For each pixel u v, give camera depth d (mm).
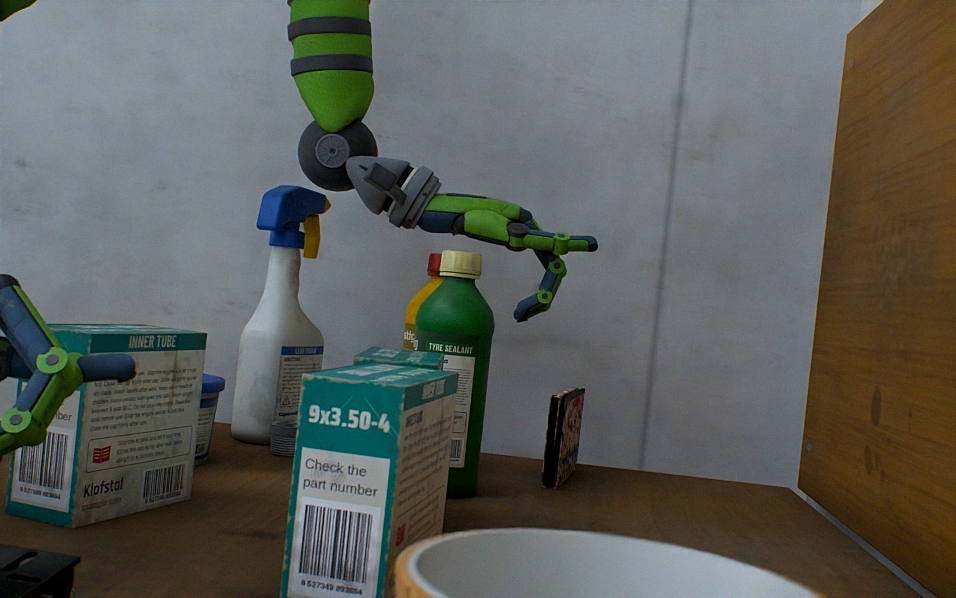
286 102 1215
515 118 1194
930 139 818
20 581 478
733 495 1035
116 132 1232
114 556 611
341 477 531
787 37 1169
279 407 1049
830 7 1165
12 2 994
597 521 846
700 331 1178
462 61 1198
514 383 1195
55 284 1239
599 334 1187
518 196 1194
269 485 856
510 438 1196
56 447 667
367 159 1006
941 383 741
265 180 1218
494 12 1195
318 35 994
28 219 1241
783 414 1171
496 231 1003
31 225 1241
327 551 532
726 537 835
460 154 1199
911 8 901
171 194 1227
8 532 639
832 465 994
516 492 935
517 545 290
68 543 628
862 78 1033
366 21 1016
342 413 531
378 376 563
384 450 527
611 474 1087
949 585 689
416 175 1018
